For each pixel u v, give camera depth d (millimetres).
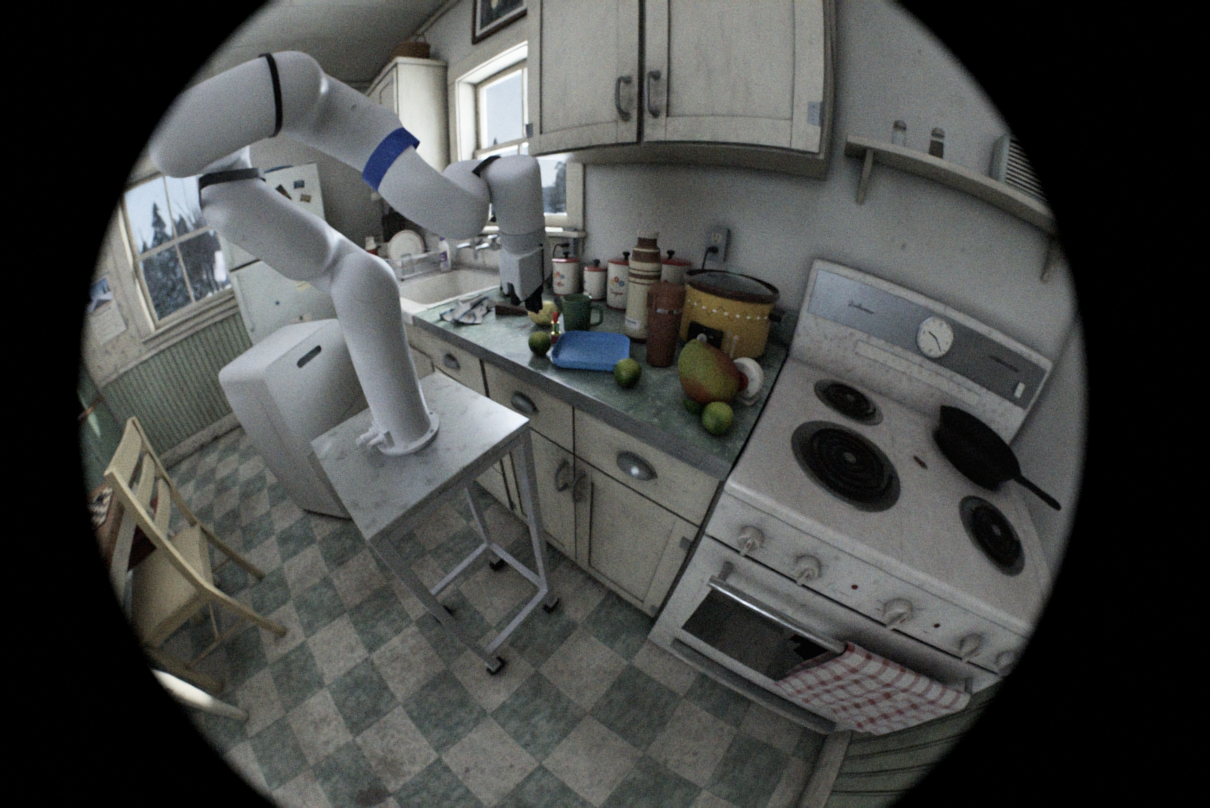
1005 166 208
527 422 573
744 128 452
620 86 544
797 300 799
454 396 635
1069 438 212
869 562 327
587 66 560
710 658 723
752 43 344
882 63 321
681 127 525
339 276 332
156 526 399
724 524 498
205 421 1599
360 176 2005
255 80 110
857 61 360
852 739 453
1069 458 202
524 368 727
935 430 518
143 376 1061
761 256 814
